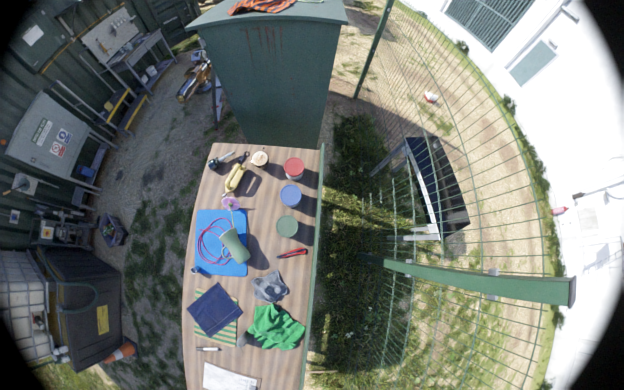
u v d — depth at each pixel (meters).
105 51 1.075
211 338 0.530
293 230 0.660
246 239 0.710
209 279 0.634
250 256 0.649
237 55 0.623
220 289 0.622
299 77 0.757
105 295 0.887
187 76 1.761
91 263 0.966
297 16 0.434
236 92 0.864
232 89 0.839
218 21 0.428
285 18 0.443
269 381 0.475
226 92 0.864
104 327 0.714
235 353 0.519
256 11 0.449
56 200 0.839
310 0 0.531
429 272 0.564
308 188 0.805
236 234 0.662
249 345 0.542
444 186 0.982
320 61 0.654
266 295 0.604
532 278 0.162
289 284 0.658
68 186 1.050
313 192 0.800
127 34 1.331
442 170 1.024
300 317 0.609
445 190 0.972
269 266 0.679
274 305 0.617
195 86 1.847
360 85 1.927
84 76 0.937
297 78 0.764
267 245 0.708
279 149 0.866
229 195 0.771
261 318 0.582
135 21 1.352
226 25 0.469
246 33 0.517
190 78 1.752
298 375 0.498
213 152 0.842
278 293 0.624
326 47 0.580
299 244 0.718
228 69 0.699
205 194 0.764
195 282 0.621
